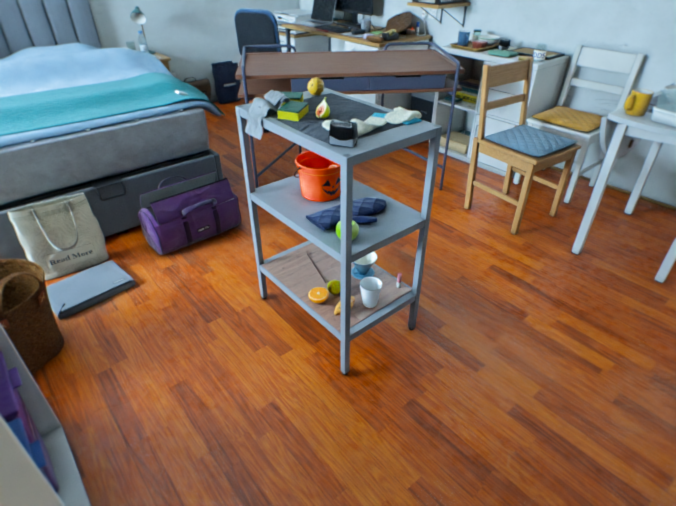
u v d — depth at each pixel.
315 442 1.462
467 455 1.427
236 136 3.783
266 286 2.016
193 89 2.670
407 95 3.774
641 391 1.634
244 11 3.325
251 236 2.490
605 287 2.130
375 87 2.549
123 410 1.560
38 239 2.044
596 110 2.901
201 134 2.528
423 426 1.512
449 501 1.309
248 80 2.739
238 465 1.397
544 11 2.921
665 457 1.424
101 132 2.205
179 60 4.216
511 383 1.662
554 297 2.068
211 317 1.949
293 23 4.141
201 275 2.196
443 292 2.095
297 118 1.418
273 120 1.431
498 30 3.202
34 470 0.818
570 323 1.927
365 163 3.327
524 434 1.489
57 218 2.060
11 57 3.170
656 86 2.606
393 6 3.828
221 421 1.525
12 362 1.287
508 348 1.806
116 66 2.846
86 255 2.203
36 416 1.412
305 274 1.874
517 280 2.172
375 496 1.320
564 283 2.154
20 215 1.966
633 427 1.512
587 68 2.850
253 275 2.197
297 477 1.366
